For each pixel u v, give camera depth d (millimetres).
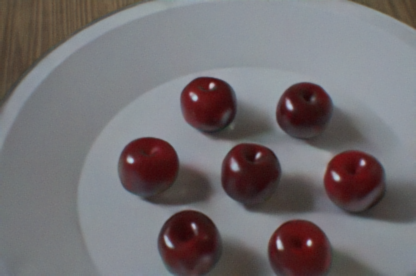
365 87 352
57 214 308
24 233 295
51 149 325
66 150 328
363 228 307
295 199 316
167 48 364
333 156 331
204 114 326
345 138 337
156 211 313
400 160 329
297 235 283
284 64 364
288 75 361
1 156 313
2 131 321
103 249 302
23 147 320
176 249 281
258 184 301
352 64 358
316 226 286
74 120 337
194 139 337
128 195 318
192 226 286
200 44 366
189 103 328
